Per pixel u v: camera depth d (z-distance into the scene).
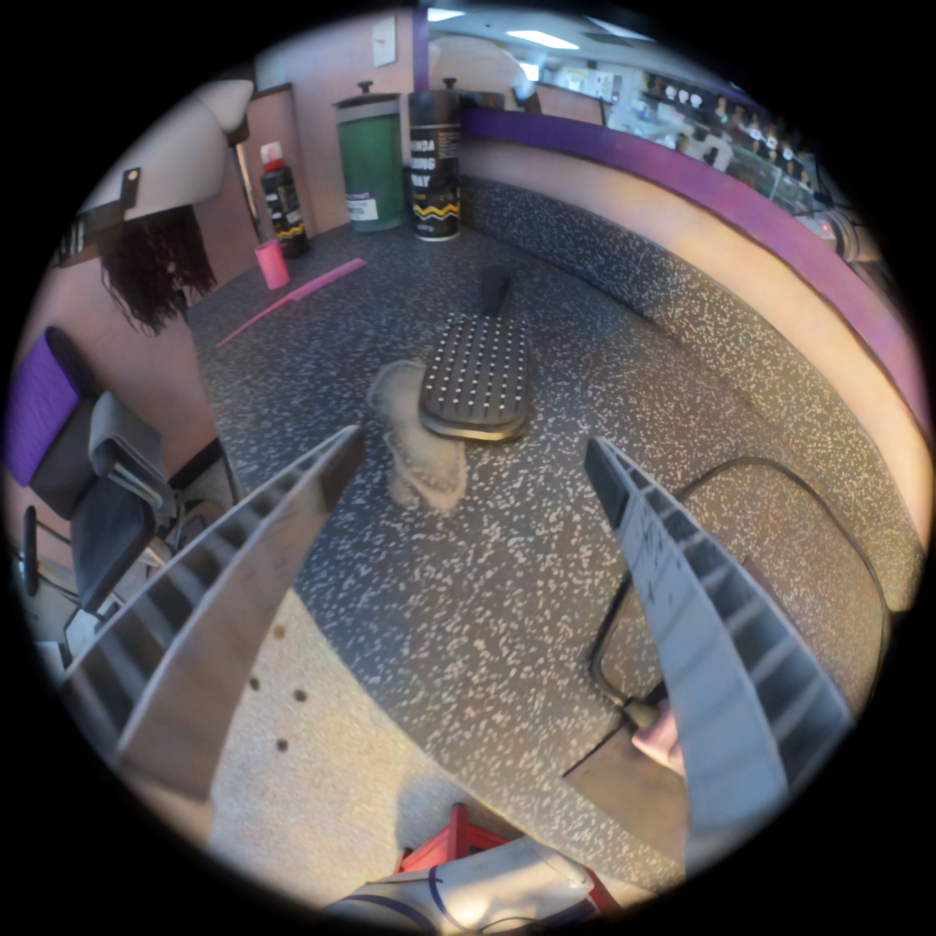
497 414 0.236
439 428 0.234
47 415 0.342
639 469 0.081
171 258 0.369
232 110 0.221
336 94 0.346
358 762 0.707
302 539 0.069
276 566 0.058
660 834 0.095
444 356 0.263
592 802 0.121
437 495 0.223
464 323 0.289
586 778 0.131
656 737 0.120
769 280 0.189
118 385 0.646
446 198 0.350
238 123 0.260
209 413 1.039
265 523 0.056
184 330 0.757
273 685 0.805
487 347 0.269
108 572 0.476
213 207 0.549
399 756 0.729
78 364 0.422
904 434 0.108
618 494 0.076
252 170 0.544
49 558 0.543
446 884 0.141
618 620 0.175
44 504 0.486
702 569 0.056
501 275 0.333
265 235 0.558
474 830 0.514
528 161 0.295
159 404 0.831
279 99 0.388
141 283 0.344
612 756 0.137
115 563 0.492
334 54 0.236
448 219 0.381
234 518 0.058
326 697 0.807
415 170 0.314
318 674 0.842
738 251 0.198
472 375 0.253
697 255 0.239
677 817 0.102
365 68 0.259
